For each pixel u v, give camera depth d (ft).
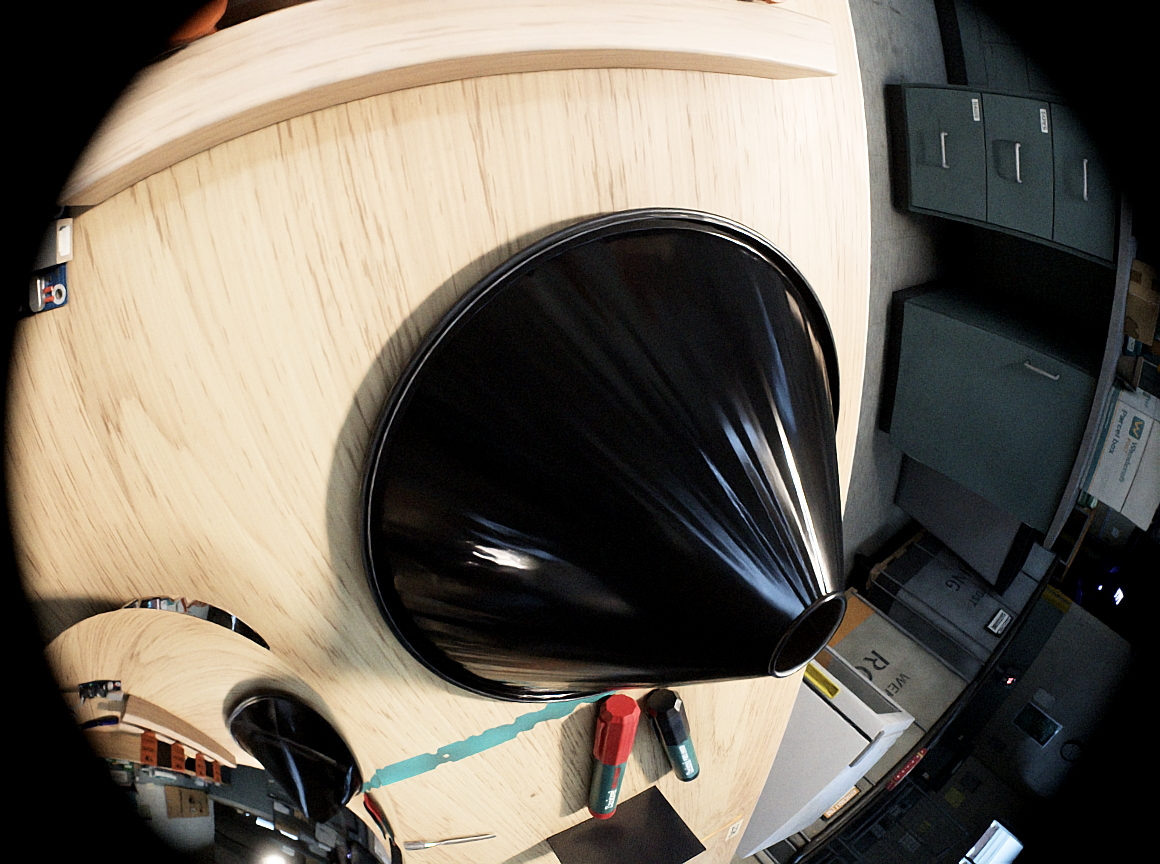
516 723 0.790
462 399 0.473
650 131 0.497
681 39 0.367
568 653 0.519
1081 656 10.085
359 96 0.341
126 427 0.354
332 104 0.336
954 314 4.643
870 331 5.464
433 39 0.286
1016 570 5.970
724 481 0.457
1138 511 3.023
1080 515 10.966
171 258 0.327
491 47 0.308
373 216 0.411
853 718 2.975
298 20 0.229
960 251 5.780
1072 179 2.631
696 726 1.119
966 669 5.454
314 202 0.379
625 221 0.495
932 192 4.156
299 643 0.541
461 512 0.484
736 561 0.445
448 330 0.471
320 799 0.282
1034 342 3.878
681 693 1.001
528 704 0.783
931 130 3.787
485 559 0.490
